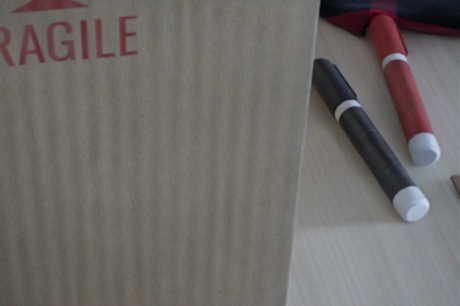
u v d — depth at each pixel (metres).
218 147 0.410
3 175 0.396
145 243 0.434
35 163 0.396
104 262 0.436
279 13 0.377
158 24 0.369
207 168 0.416
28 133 0.386
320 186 0.586
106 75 0.378
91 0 0.357
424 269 0.538
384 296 0.523
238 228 0.440
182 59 0.381
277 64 0.391
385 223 0.564
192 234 0.437
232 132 0.407
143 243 0.434
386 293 0.524
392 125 0.632
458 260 0.545
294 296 0.520
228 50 0.382
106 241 0.429
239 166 0.419
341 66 0.679
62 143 0.393
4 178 0.397
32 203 0.408
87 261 0.434
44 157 0.395
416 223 0.565
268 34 0.381
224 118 0.402
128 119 0.392
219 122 0.403
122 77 0.380
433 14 0.703
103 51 0.371
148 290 0.452
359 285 0.528
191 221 0.432
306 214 0.567
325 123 0.631
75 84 0.377
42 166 0.397
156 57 0.377
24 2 0.352
